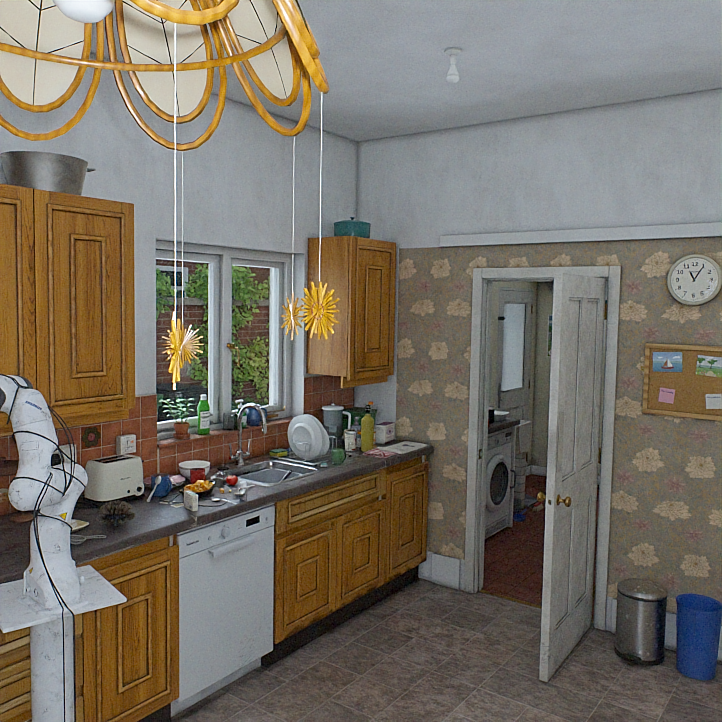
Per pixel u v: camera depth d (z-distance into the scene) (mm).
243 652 3333
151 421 3580
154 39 845
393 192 4718
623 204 3854
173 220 3630
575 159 3995
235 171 3960
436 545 4656
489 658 3676
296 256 4520
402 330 4728
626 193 3842
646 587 3670
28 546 2612
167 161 3579
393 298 4708
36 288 2694
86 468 3157
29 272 2668
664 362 3758
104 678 2702
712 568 3681
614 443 3945
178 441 3717
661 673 3555
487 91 3664
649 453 3838
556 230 4057
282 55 773
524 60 3194
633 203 3823
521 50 3071
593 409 3877
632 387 3873
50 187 2770
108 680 2717
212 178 3826
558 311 3313
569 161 4016
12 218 2605
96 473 3111
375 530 4169
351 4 2630
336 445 4285
